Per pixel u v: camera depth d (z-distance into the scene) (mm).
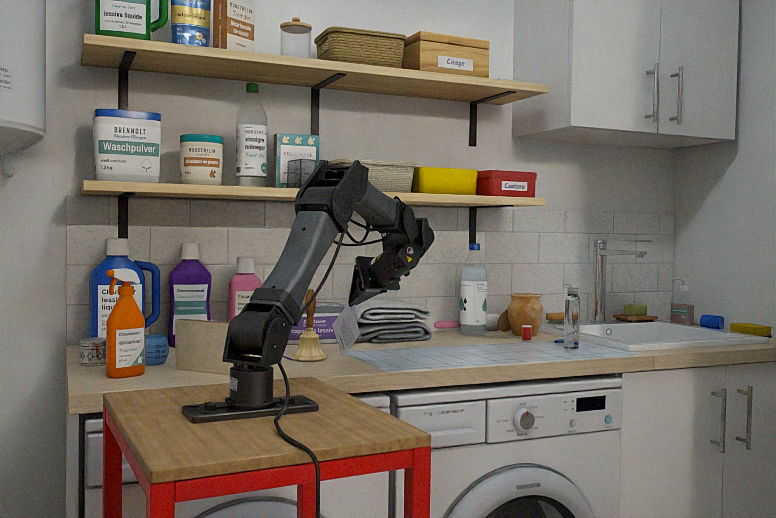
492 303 2363
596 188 2520
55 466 1884
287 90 2085
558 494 1711
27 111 1508
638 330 2422
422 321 2267
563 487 1717
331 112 2139
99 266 1780
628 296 2578
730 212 2432
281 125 2082
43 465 1873
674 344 1986
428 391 1646
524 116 2310
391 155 2218
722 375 1994
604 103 2147
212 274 2011
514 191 2126
